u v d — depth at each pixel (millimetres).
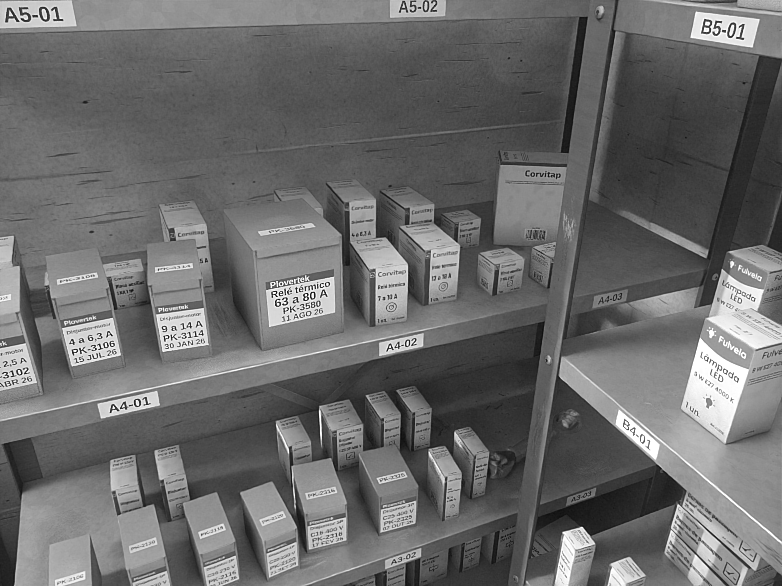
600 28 643
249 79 1076
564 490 1161
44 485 1153
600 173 1390
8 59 934
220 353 802
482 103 1266
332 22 643
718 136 1107
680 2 564
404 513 1060
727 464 643
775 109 1005
